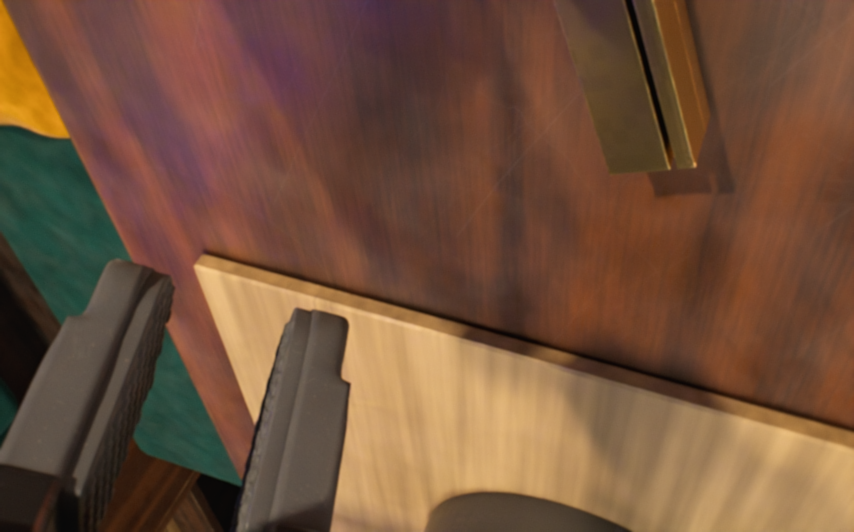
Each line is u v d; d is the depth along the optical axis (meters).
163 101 0.348
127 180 0.400
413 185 0.326
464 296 0.364
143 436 1.471
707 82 0.247
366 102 0.304
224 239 0.405
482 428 0.416
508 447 0.419
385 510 0.535
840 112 0.239
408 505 0.516
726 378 0.337
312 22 0.288
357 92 0.303
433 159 0.312
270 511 0.130
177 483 1.570
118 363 0.138
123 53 0.337
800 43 0.229
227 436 0.578
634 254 0.308
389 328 0.384
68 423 0.128
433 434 0.440
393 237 0.354
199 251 0.421
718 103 0.251
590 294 0.332
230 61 0.317
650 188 0.283
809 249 0.276
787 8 0.223
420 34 0.274
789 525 0.373
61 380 0.132
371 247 0.365
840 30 0.222
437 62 0.279
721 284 0.302
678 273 0.306
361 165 0.330
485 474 0.449
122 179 0.401
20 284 1.418
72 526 0.131
